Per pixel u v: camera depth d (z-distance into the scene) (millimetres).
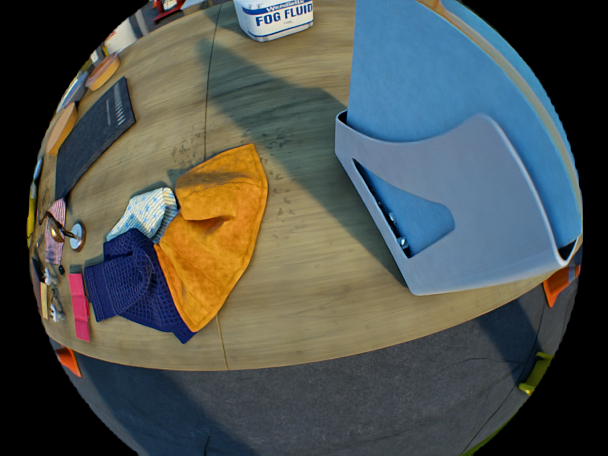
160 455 1005
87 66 2276
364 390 1148
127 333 366
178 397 1158
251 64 485
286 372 1190
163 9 1975
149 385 1172
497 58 90
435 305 360
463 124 126
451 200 177
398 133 241
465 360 1141
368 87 245
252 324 367
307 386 1168
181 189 362
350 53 483
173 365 353
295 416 1128
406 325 356
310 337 360
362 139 284
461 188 159
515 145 111
